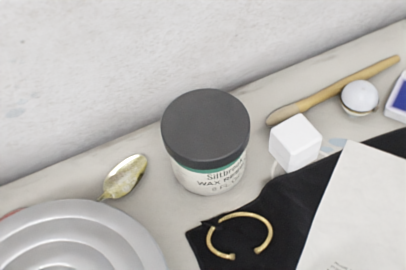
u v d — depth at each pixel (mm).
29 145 490
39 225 370
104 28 417
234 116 439
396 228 451
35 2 367
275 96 553
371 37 600
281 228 446
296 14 523
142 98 514
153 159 513
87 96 473
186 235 459
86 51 428
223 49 513
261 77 587
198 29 471
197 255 447
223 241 451
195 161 415
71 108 476
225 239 452
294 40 559
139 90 502
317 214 462
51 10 379
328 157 501
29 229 369
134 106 518
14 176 517
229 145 420
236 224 462
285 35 544
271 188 466
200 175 443
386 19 616
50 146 506
